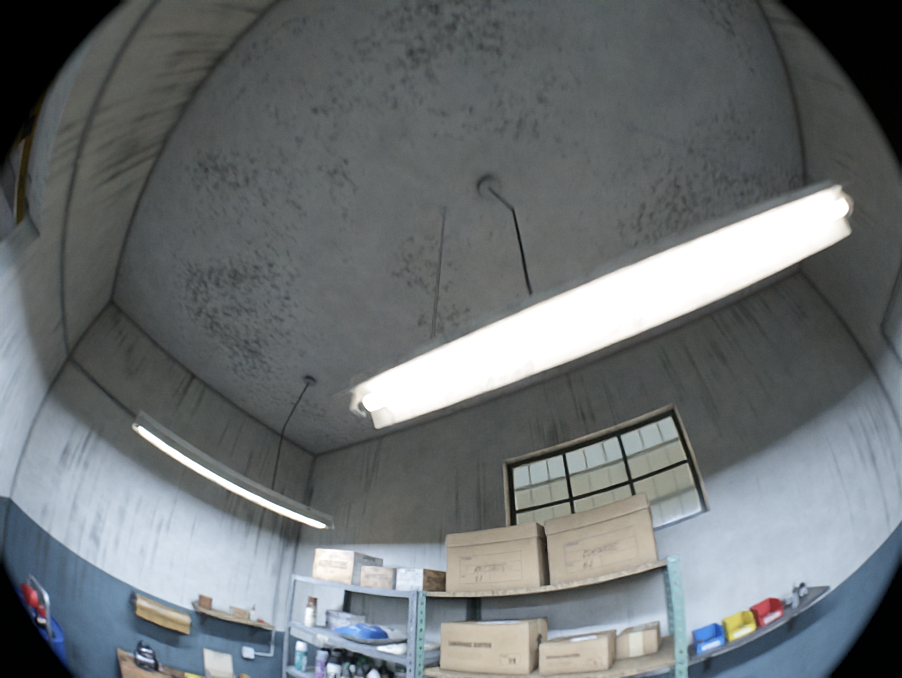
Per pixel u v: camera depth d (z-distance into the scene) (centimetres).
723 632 52.5
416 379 58.5
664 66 58.3
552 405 179.1
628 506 89.7
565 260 131.3
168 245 115.4
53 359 72.5
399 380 63.8
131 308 143.7
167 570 115.1
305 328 163.3
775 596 48.4
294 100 77.5
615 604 95.0
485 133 92.5
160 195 93.3
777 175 73.6
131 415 137.4
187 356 181.3
